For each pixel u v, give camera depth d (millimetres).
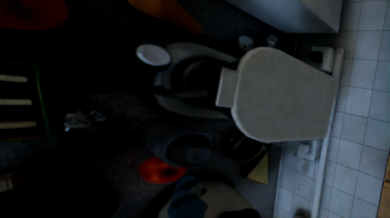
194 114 418
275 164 707
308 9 411
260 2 419
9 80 231
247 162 599
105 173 342
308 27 519
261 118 298
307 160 668
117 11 318
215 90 282
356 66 572
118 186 359
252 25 527
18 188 235
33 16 224
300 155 619
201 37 429
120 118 345
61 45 280
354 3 569
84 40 296
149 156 390
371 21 546
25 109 263
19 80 237
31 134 261
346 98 590
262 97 292
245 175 570
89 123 287
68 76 290
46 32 268
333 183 621
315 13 429
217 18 449
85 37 296
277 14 469
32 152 276
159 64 258
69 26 282
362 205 575
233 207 410
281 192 732
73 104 298
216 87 281
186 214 118
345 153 597
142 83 361
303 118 388
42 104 250
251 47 489
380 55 537
